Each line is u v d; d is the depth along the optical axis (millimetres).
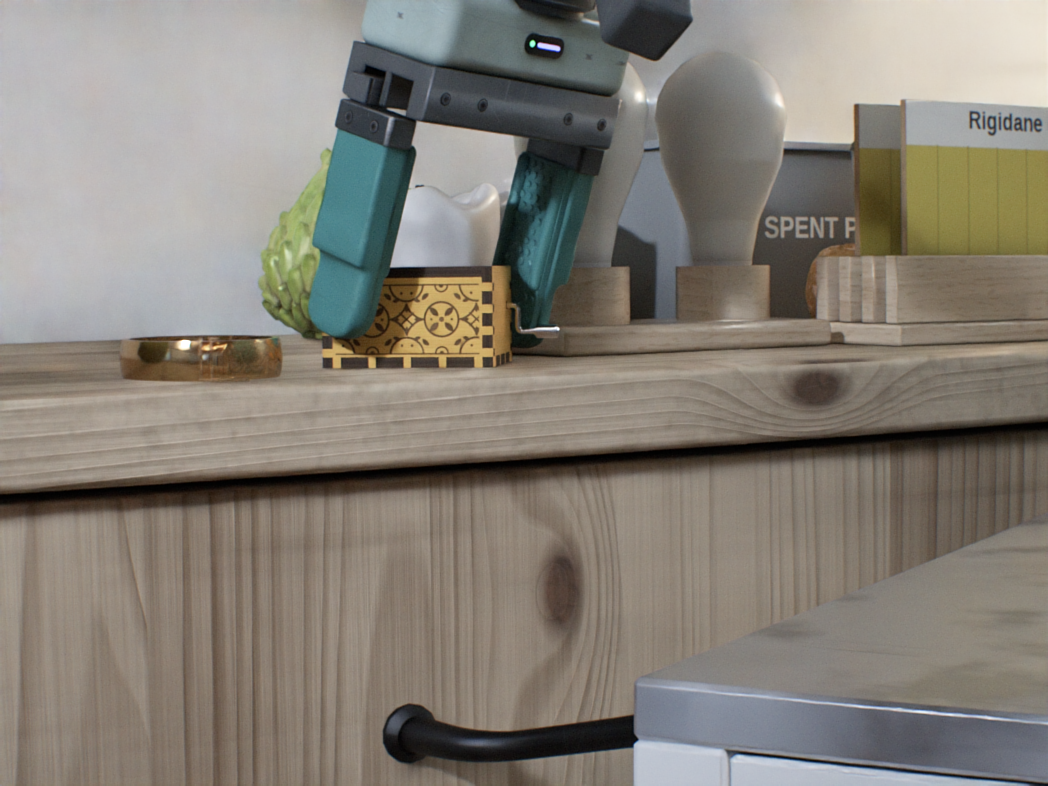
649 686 513
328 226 747
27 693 641
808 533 800
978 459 846
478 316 759
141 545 659
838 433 794
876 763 483
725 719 502
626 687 759
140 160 1096
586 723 701
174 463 653
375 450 690
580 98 765
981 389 831
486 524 725
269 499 681
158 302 1106
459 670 722
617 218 874
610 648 754
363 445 687
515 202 806
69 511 645
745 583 785
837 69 1340
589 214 862
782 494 793
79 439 636
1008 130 945
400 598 708
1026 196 953
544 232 793
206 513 670
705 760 506
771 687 500
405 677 711
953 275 917
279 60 1135
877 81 1358
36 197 1067
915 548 830
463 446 707
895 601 622
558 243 796
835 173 1096
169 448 651
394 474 717
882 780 483
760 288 912
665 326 864
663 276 1067
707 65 902
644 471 758
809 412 785
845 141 1346
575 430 730
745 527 784
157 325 1106
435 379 702
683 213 922
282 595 685
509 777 734
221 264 1124
